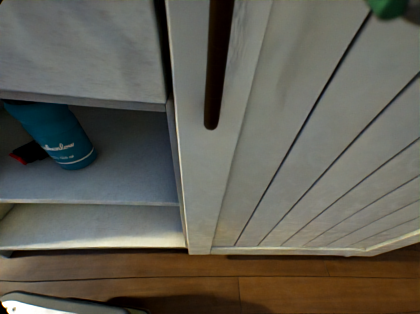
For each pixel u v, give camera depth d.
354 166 0.219
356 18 0.109
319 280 0.575
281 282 0.559
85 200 0.331
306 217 0.335
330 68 0.130
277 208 0.303
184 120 0.153
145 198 0.346
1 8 0.095
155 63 0.118
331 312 0.523
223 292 0.525
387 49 0.122
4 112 0.480
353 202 0.293
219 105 0.097
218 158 0.191
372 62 0.128
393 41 0.119
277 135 0.178
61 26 0.103
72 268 0.529
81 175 0.367
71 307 0.289
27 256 0.540
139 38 0.107
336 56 0.124
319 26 0.111
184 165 0.199
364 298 0.557
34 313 0.279
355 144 0.190
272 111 0.157
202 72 0.123
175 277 0.538
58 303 0.291
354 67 0.130
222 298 0.515
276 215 0.325
